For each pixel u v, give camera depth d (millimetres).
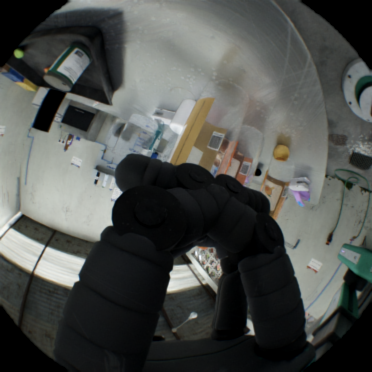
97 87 233
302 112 101
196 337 907
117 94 274
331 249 701
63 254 1335
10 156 562
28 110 635
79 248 1739
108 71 155
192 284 2197
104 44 78
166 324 1073
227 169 231
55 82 83
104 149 1830
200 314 1415
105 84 165
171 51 102
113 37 67
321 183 219
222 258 69
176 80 169
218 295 52
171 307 1449
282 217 1563
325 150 122
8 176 590
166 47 95
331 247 713
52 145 1313
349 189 656
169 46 92
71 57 64
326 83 217
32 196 1220
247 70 95
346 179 697
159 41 84
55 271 920
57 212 1612
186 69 135
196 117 139
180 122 221
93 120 1224
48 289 557
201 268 2529
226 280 56
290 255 1220
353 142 318
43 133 1127
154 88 213
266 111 151
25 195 1099
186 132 144
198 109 140
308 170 222
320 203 1071
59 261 1144
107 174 1874
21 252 563
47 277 705
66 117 993
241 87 131
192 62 116
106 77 163
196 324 1178
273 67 70
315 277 722
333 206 868
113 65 140
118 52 104
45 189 1396
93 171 1854
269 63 68
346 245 176
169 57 115
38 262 748
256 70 88
